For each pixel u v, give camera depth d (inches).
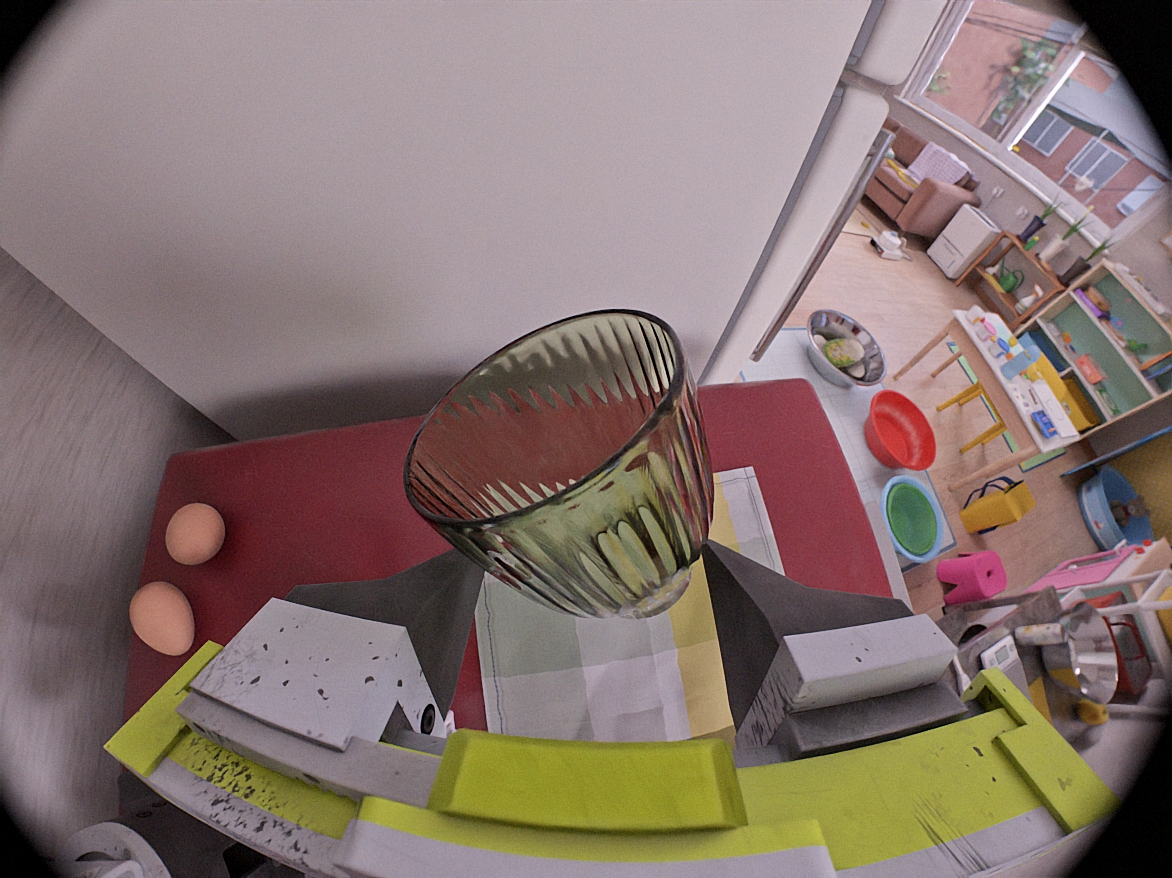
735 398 11.57
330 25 4.43
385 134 6.77
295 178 7.03
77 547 8.06
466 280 11.30
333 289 10.41
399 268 10.36
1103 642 18.85
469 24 5.05
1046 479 51.97
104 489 9.58
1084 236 46.79
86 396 9.01
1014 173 58.91
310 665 2.18
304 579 8.65
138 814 3.63
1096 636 19.63
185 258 7.72
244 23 3.85
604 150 8.05
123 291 7.70
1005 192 64.22
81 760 5.92
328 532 9.29
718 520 9.72
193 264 7.98
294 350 12.27
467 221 9.42
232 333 10.70
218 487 9.67
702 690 7.72
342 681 2.10
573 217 9.82
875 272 79.76
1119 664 18.20
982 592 36.28
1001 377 38.86
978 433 57.00
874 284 76.96
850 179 8.72
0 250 5.38
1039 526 46.93
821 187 9.05
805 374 61.05
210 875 3.54
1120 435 46.75
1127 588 22.96
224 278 8.78
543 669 7.98
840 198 9.39
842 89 6.55
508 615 8.55
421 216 8.98
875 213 98.70
